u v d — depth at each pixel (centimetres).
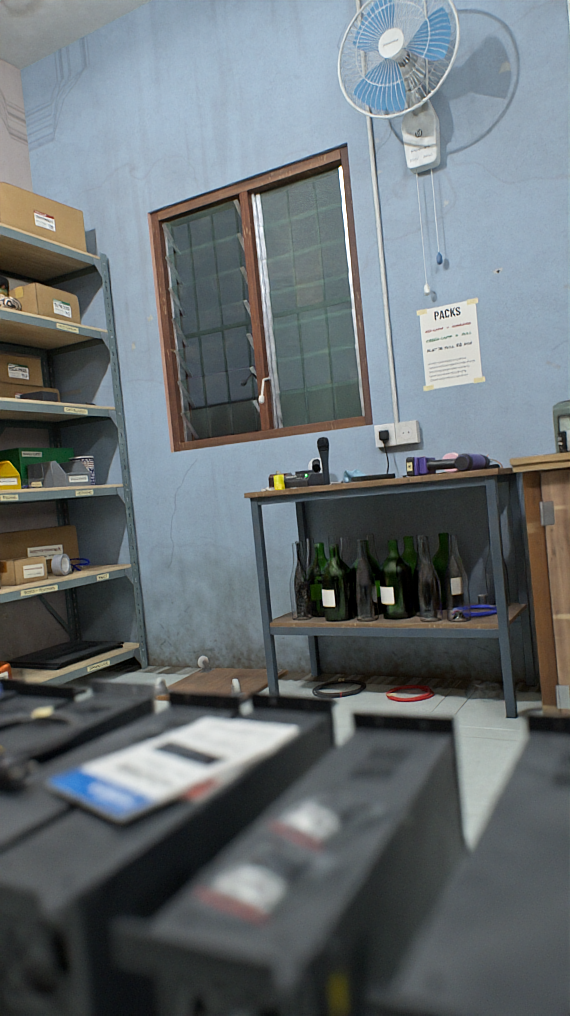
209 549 335.3
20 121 370.1
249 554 324.8
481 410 270.6
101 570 331.5
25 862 66.9
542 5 251.1
